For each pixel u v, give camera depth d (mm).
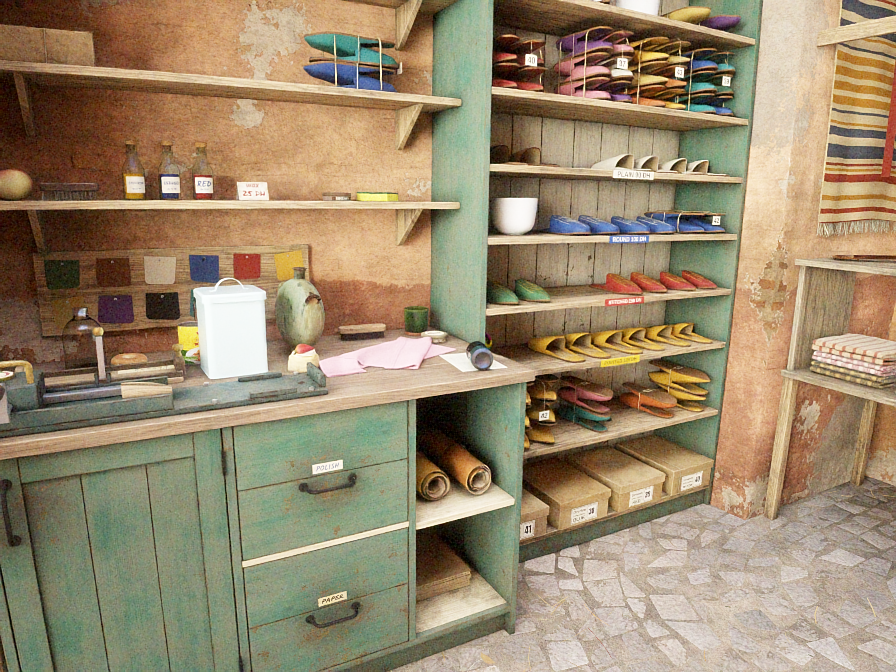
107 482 1177
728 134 2299
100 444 1138
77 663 1212
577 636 1766
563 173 1872
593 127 2284
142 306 1676
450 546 2044
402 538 1521
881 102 2271
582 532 2243
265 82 1538
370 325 1914
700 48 2246
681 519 2431
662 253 2580
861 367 2105
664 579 2036
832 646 1708
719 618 1840
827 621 1817
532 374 1596
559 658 1675
